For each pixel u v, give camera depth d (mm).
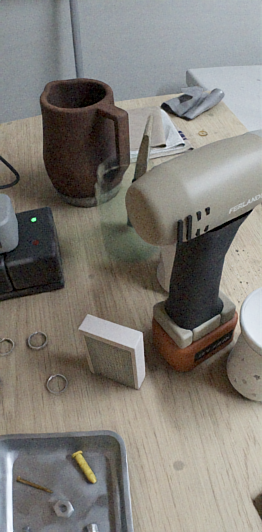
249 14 1163
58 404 448
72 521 354
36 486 375
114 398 452
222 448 406
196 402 444
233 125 830
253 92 1052
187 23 1158
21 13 1019
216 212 305
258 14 1167
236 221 342
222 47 1242
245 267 571
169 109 876
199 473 389
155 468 396
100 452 405
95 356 438
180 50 1226
